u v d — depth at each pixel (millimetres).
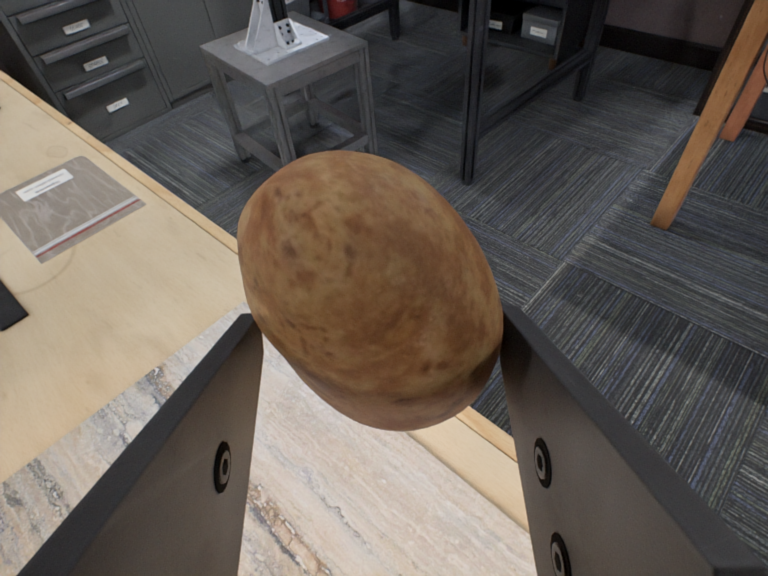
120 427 294
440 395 85
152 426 64
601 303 1393
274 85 1458
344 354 76
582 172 1801
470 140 1650
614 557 58
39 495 270
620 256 1508
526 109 2127
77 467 279
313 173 74
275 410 293
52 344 345
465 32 2533
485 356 86
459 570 230
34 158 516
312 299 71
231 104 1830
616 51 2423
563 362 80
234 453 89
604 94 2159
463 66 2447
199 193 1900
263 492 261
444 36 2707
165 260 394
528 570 228
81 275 390
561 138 1959
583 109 2090
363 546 240
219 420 81
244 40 1654
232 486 87
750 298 1365
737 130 1814
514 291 1447
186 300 363
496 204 1718
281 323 77
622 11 2329
